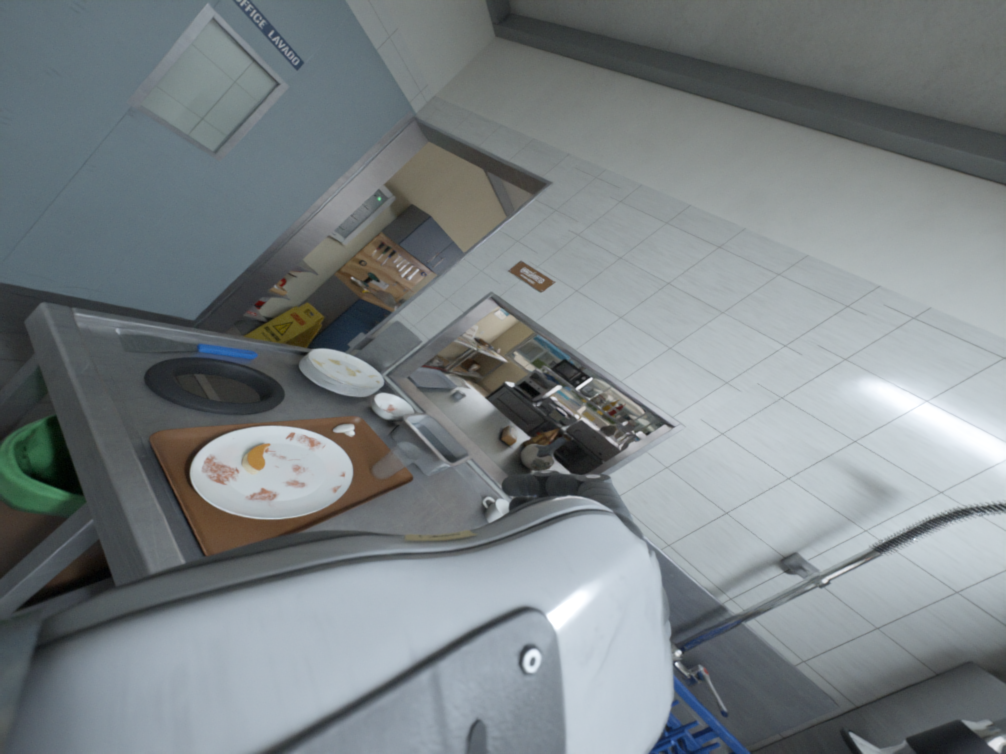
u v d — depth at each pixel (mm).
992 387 643
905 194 744
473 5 1125
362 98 1144
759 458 745
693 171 910
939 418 660
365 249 2384
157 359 576
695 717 674
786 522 710
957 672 586
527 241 1042
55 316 494
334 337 2500
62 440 610
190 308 1439
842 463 696
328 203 1386
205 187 1103
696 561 750
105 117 855
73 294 1146
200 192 1106
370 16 1000
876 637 635
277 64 953
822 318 752
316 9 906
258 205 1244
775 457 736
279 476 518
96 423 399
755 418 761
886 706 602
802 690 629
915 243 722
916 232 725
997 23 569
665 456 808
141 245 1138
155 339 611
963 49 616
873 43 683
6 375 1019
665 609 58
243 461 491
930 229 718
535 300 997
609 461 921
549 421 2937
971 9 573
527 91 1150
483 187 2572
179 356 618
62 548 426
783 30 755
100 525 351
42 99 778
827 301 755
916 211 732
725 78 879
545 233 1026
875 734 579
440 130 1244
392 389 1070
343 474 604
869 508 670
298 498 505
